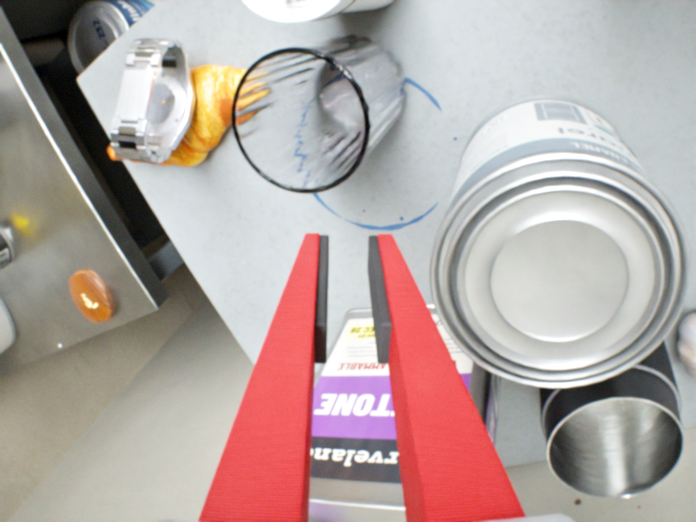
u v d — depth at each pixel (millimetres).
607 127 225
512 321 208
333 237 356
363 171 325
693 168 257
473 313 211
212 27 307
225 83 299
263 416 59
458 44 270
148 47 264
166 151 290
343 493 226
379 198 331
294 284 87
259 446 54
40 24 1066
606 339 198
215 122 314
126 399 1073
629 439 283
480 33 263
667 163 262
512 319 208
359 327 353
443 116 293
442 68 279
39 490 858
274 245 374
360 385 296
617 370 201
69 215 600
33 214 623
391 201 329
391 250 100
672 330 308
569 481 264
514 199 179
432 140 302
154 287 633
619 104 256
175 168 368
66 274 658
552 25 248
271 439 55
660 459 248
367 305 375
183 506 606
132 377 1185
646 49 237
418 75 285
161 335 1308
